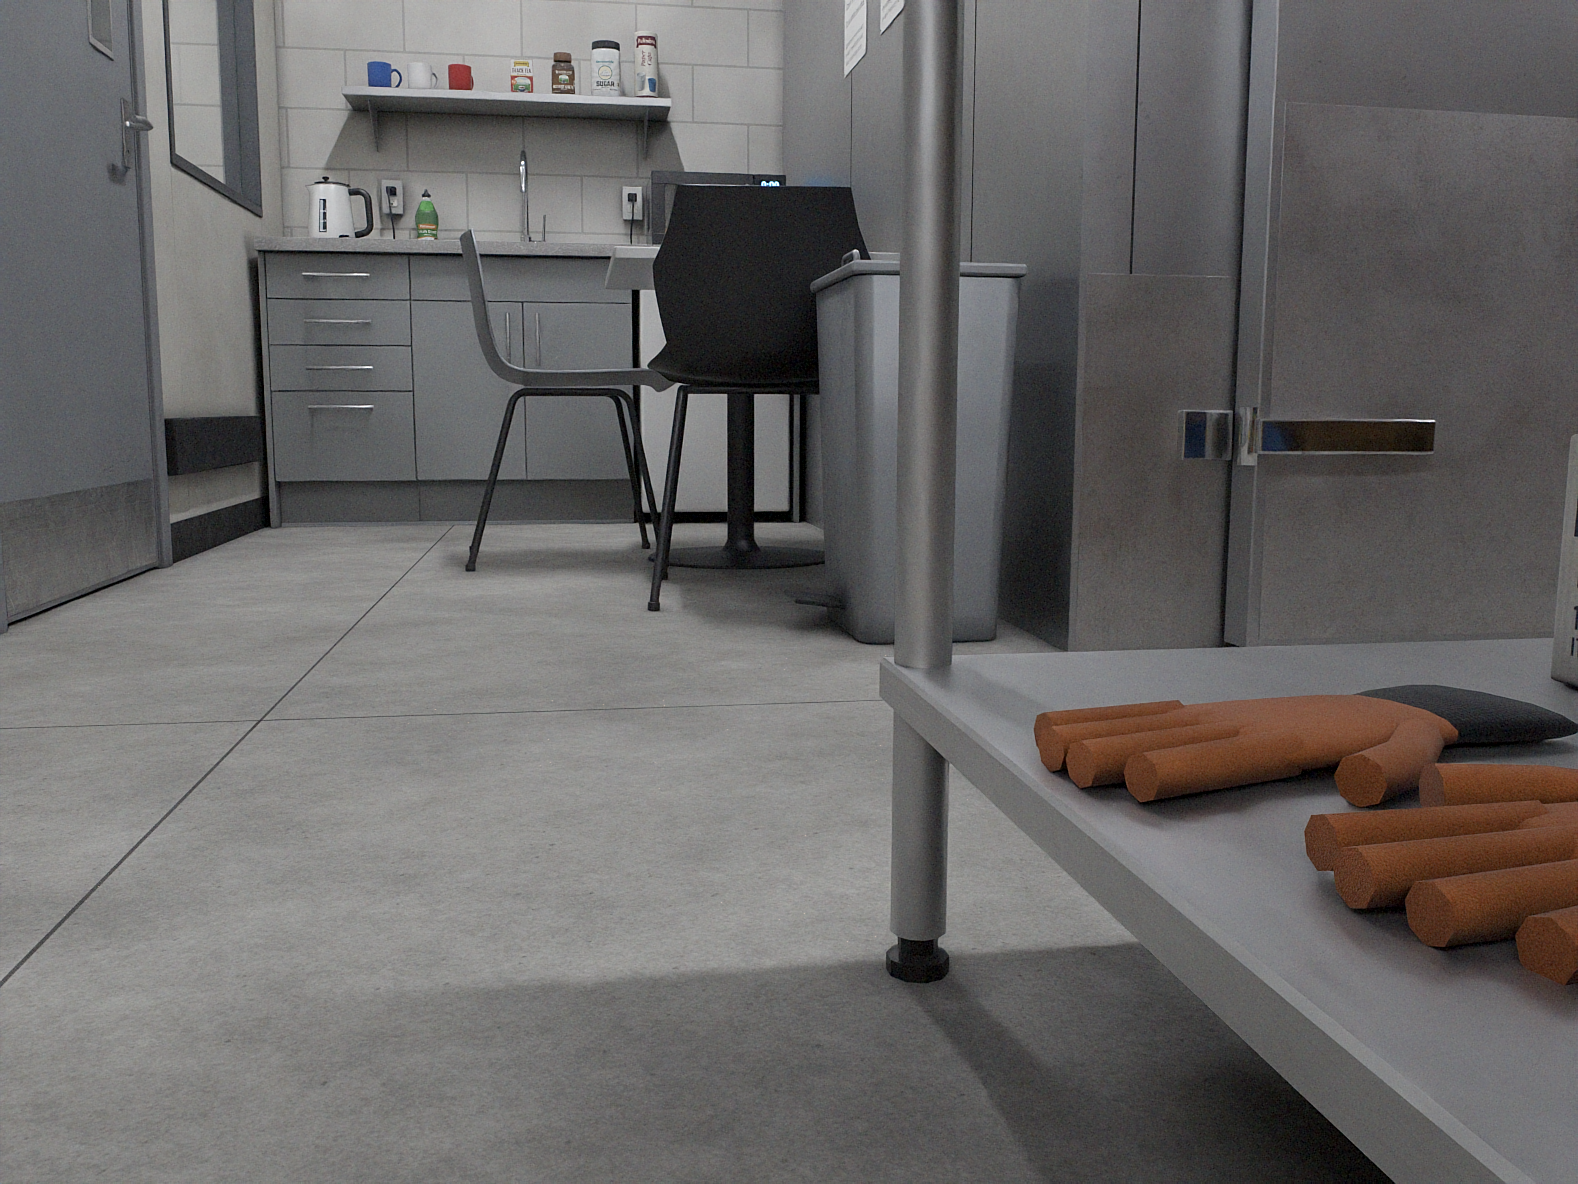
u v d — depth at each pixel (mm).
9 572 2327
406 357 4222
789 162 4728
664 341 4346
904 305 854
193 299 3501
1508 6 2014
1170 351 2092
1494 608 2151
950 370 855
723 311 2517
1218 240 2082
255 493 4155
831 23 3933
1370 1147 350
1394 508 2096
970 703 772
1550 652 941
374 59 4604
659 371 2947
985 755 680
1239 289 2099
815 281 2404
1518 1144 308
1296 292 2018
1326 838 478
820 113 4131
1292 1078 389
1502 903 420
